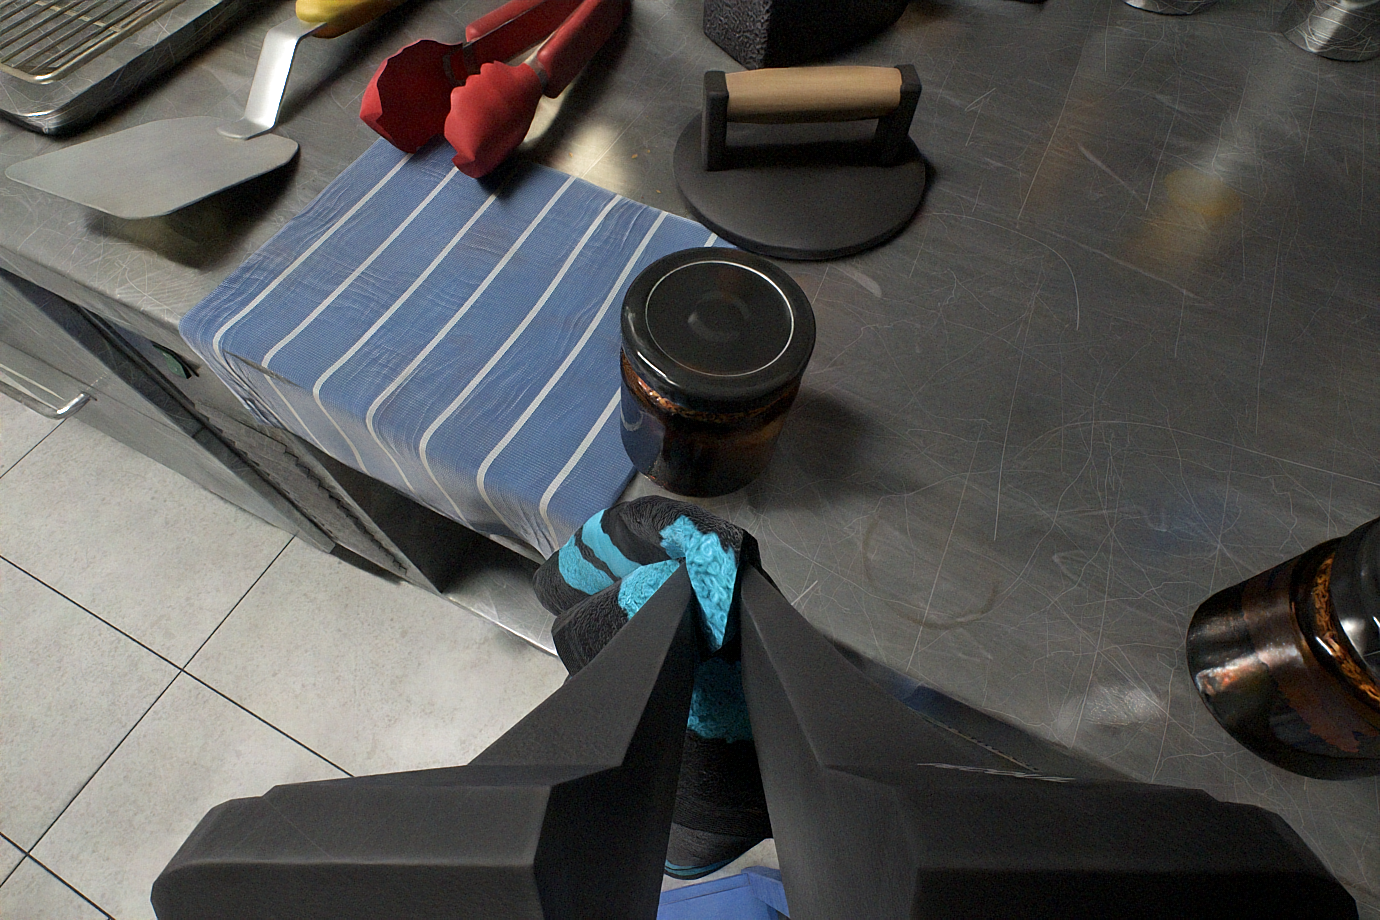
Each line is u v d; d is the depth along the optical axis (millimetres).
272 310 346
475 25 406
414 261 363
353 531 857
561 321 342
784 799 89
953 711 266
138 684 1121
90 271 361
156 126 403
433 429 309
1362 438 307
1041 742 249
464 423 312
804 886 81
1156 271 358
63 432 1361
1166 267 359
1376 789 238
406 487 372
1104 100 429
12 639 1158
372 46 462
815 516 290
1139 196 386
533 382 324
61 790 1044
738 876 870
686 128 400
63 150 369
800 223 358
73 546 1241
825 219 360
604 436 308
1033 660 260
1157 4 472
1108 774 244
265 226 377
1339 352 331
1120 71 444
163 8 448
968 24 471
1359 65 446
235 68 450
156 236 374
